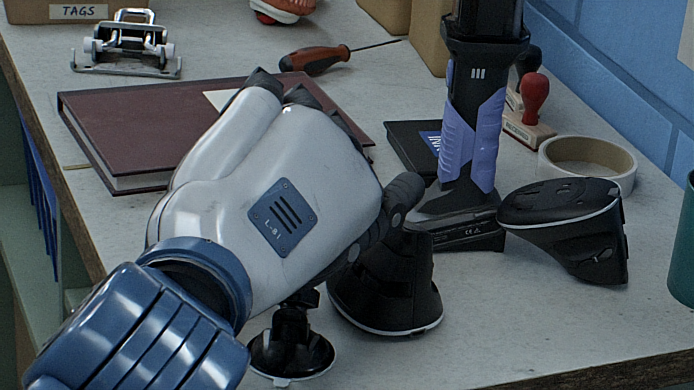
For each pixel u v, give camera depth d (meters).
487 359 0.969
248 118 0.809
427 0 1.390
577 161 1.271
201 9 1.435
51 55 1.278
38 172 1.607
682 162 1.261
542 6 1.459
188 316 0.681
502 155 1.255
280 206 0.796
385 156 1.214
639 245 1.151
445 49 1.371
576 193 1.048
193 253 0.733
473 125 1.045
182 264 0.734
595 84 1.381
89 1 1.340
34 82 1.224
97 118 1.140
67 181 1.084
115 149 1.099
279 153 0.808
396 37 1.459
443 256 1.082
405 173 0.941
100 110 1.154
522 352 0.984
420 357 0.957
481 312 1.020
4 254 1.720
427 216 1.073
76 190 1.075
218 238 0.757
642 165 1.287
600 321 1.037
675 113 1.265
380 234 0.907
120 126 1.135
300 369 0.913
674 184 1.263
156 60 1.299
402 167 1.202
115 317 0.653
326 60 1.334
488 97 1.037
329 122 0.844
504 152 1.262
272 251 0.783
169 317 0.671
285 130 0.819
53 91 1.215
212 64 1.321
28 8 1.318
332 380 0.917
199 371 0.668
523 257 1.101
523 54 1.035
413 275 0.950
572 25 1.409
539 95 1.259
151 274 0.720
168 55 1.288
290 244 0.796
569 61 1.421
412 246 0.942
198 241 0.741
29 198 1.837
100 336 0.648
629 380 1.010
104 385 0.651
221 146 0.792
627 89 1.330
